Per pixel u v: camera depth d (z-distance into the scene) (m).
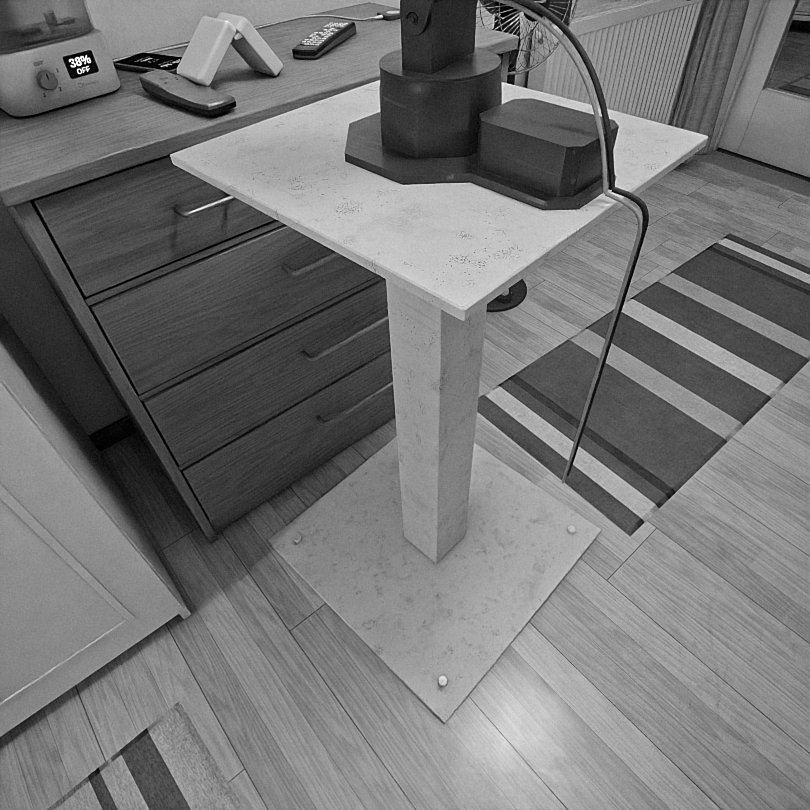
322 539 1.234
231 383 1.019
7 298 1.104
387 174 0.536
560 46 1.616
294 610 1.135
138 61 0.922
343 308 1.106
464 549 1.207
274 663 1.062
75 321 0.943
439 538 1.113
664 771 0.917
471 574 1.166
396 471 1.358
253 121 0.763
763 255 1.990
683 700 0.993
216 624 1.118
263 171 0.561
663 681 1.017
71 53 0.766
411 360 0.796
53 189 0.647
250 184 0.541
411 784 0.918
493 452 1.405
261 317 0.981
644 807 0.883
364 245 0.454
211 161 0.583
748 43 2.301
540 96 0.694
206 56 0.771
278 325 1.024
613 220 2.197
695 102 2.233
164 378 0.916
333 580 1.165
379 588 1.150
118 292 0.787
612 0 1.794
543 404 1.508
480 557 1.192
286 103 0.780
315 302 1.047
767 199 2.296
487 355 1.660
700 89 2.194
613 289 1.874
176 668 1.059
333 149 0.594
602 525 1.250
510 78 1.388
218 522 1.235
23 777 0.932
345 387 1.250
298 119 0.661
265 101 0.779
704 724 0.964
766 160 2.518
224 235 0.844
